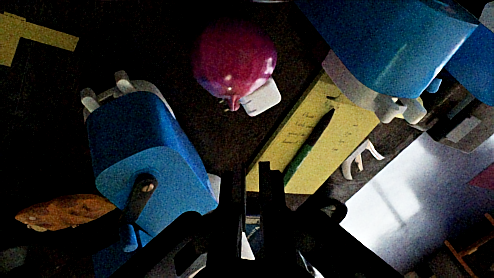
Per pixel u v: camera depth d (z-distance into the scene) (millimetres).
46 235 424
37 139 330
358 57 263
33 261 426
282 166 476
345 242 186
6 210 376
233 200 213
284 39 347
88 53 291
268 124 422
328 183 810
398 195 3082
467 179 3355
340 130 464
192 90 351
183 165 302
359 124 469
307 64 379
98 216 416
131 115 295
